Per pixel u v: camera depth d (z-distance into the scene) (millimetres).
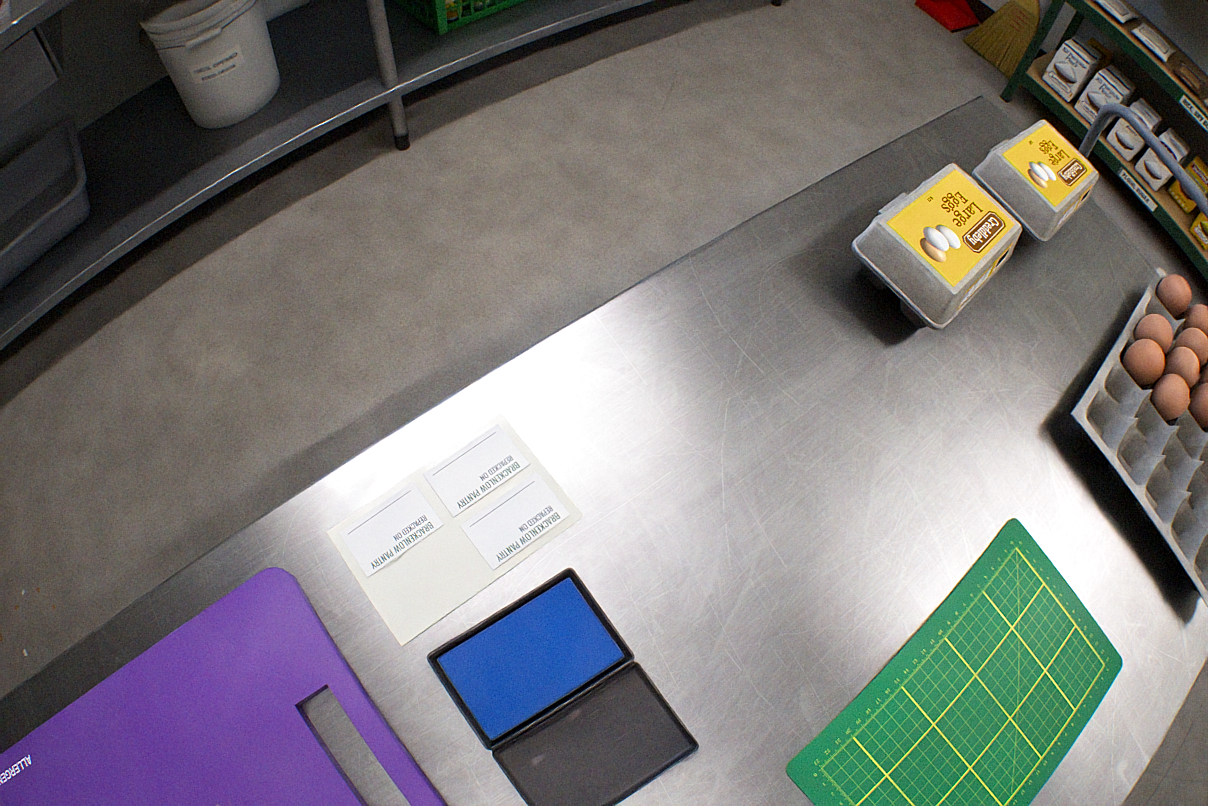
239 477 1334
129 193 1374
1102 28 1533
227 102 1402
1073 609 443
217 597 422
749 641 434
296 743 374
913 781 389
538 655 411
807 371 523
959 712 410
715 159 1778
